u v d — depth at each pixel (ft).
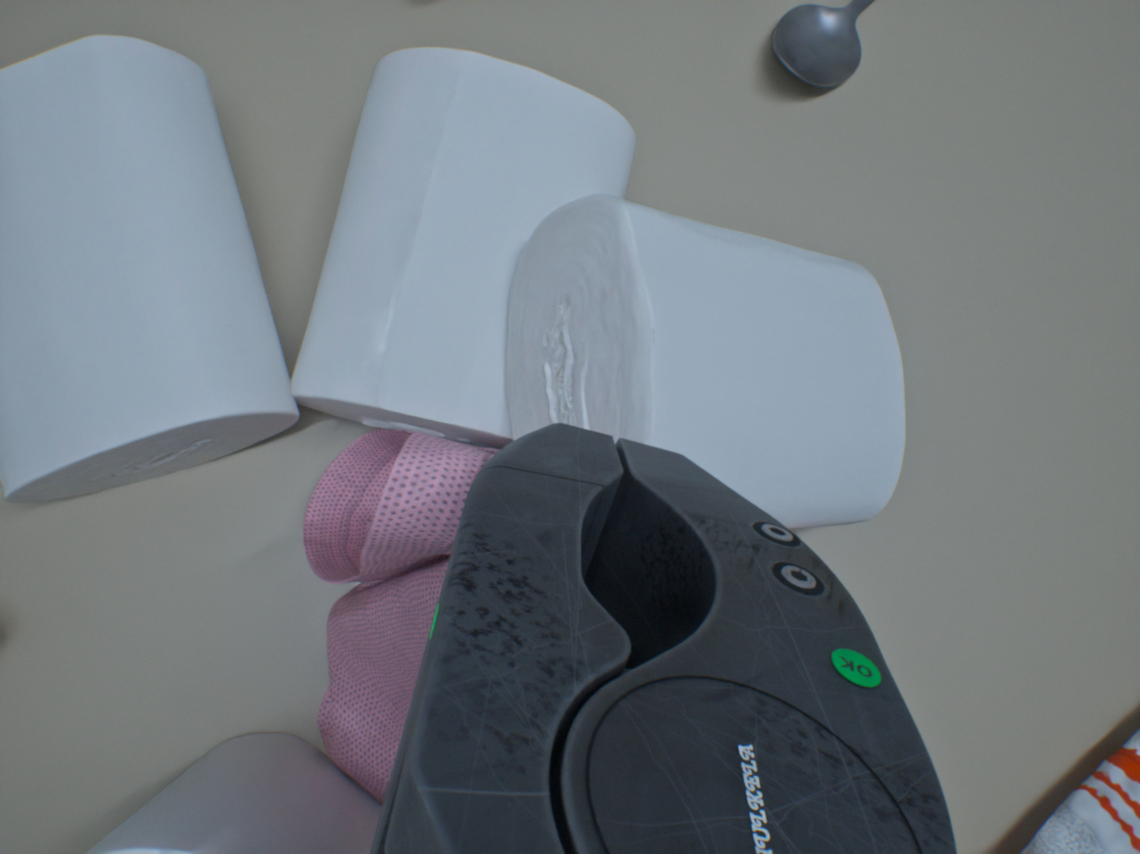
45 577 1.117
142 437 0.897
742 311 0.903
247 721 1.122
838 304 1.032
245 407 0.930
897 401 1.071
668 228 0.879
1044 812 1.233
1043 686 1.259
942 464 1.288
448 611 0.338
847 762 0.327
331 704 1.068
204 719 1.116
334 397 0.972
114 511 1.138
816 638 0.391
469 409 0.982
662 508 0.484
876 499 1.073
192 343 0.911
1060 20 1.420
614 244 0.847
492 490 0.427
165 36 1.235
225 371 0.924
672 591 0.468
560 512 0.426
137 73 0.952
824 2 1.372
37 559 1.118
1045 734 1.250
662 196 1.294
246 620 1.139
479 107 1.026
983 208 1.356
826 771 0.320
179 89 0.991
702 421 0.844
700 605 0.428
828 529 1.253
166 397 0.897
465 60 1.031
